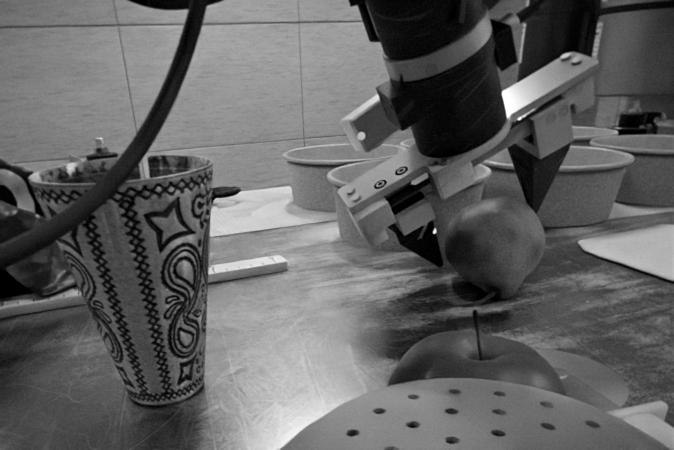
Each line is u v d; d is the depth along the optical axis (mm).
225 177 1460
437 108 285
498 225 351
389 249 462
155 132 183
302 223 561
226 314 356
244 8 1307
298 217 585
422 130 302
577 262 418
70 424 248
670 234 464
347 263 440
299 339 318
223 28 1309
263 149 1465
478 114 287
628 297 353
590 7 1287
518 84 323
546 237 482
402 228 333
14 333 342
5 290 416
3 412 259
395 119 298
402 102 288
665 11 1050
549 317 330
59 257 400
